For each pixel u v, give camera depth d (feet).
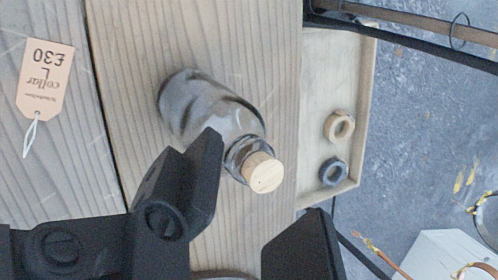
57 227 0.183
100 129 0.649
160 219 0.233
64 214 0.680
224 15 0.673
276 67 0.781
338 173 4.265
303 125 3.759
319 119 3.836
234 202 0.889
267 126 0.838
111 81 0.622
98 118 0.638
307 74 3.501
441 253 7.026
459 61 1.968
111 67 0.612
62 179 0.649
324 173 4.076
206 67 0.702
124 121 0.666
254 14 0.702
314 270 0.337
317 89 3.645
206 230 0.884
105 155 0.675
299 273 0.352
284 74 0.799
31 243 0.166
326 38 3.427
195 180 0.275
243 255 0.992
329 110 3.853
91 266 0.184
